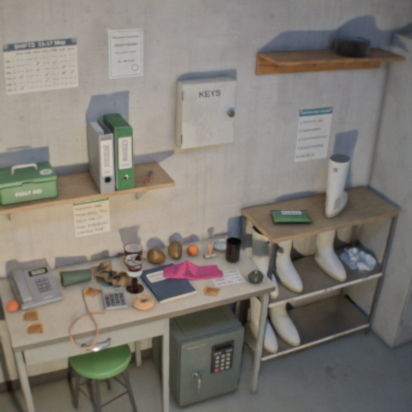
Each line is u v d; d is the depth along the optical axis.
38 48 2.183
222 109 2.566
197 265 2.743
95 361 2.553
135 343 3.047
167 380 2.651
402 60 2.720
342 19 2.705
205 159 2.748
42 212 2.516
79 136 2.429
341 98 2.922
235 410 2.860
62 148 2.421
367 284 3.444
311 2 2.592
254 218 2.877
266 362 3.191
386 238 3.212
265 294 2.654
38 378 2.926
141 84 2.439
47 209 2.520
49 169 2.294
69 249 2.659
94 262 2.730
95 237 2.689
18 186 2.197
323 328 3.319
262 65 2.621
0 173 2.247
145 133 2.554
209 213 2.903
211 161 2.767
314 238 3.300
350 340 3.371
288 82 2.744
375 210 3.000
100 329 2.302
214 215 2.922
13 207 2.197
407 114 2.884
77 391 2.743
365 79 2.932
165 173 2.524
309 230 2.788
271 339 3.132
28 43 2.157
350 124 3.027
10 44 2.128
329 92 2.873
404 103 2.890
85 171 2.515
